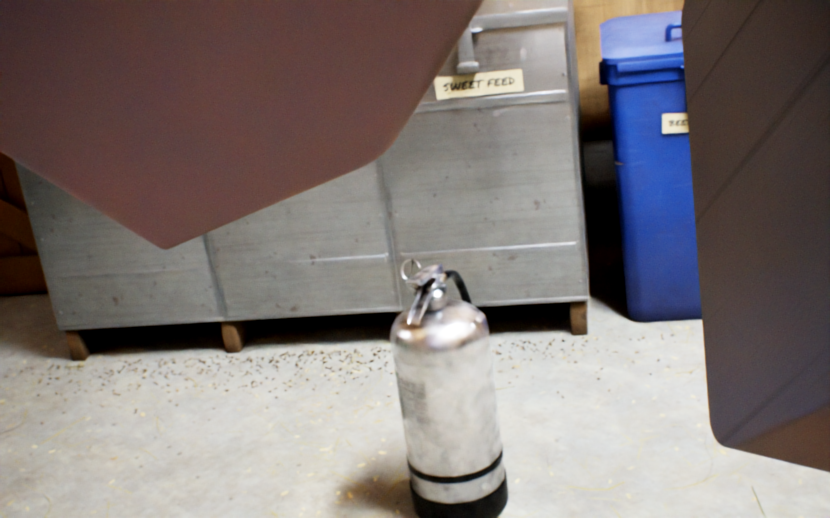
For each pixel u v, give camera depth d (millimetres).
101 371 2895
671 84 2511
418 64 52
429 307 1941
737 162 103
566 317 2849
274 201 67
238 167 64
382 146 59
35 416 2693
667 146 2569
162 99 60
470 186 2622
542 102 2523
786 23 101
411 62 52
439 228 2673
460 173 2613
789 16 100
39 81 62
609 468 2159
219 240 2769
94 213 2792
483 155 2589
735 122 106
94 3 54
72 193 73
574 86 2607
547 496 2096
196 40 55
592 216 3334
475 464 1984
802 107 94
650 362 2556
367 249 2720
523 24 2455
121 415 2640
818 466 91
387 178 2644
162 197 70
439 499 2010
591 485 2112
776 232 92
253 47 54
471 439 1964
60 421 2651
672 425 2281
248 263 2781
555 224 2626
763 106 101
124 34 56
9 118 66
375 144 59
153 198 71
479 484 2001
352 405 2541
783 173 94
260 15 52
